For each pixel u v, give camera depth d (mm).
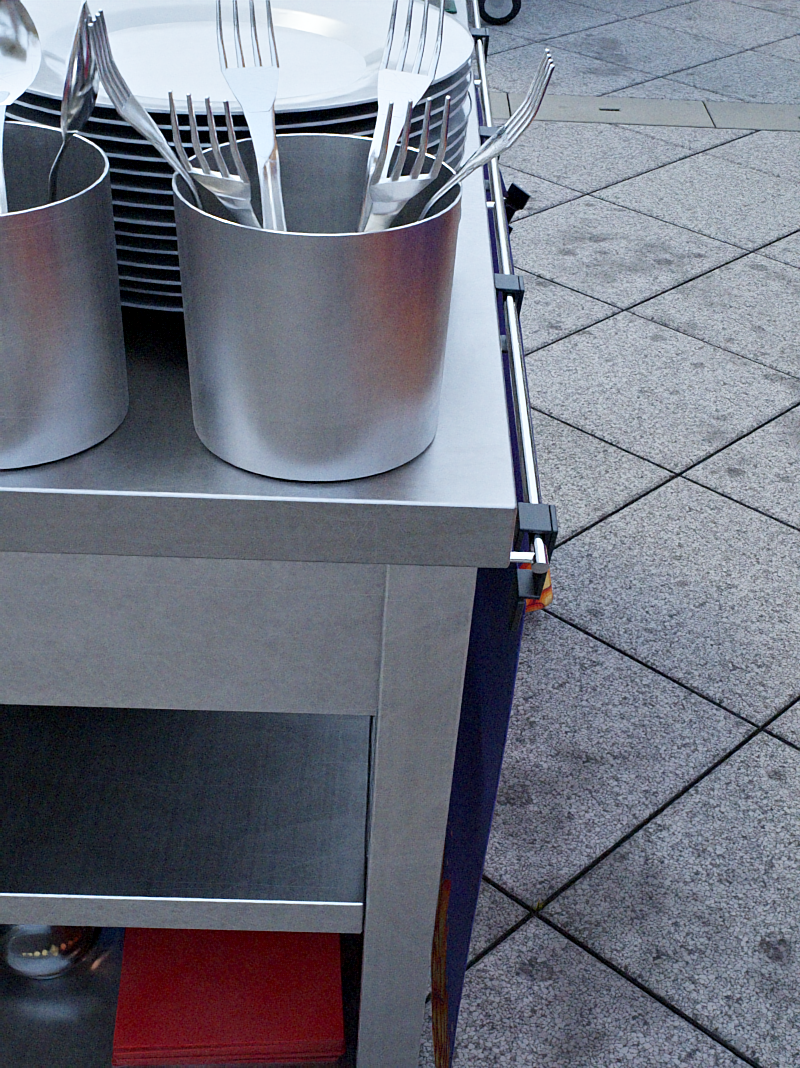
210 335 554
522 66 3623
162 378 654
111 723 924
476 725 978
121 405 612
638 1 4191
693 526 1948
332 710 759
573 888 1415
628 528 1938
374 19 744
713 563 1879
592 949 1358
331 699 752
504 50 3737
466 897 960
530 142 3165
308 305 524
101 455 598
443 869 1196
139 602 702
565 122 3284
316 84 680
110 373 591
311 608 704
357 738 923
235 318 538
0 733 912
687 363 2338
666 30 3949
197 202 548
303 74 692
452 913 1079
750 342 2412
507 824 1482
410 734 701
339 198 607
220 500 578
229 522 587
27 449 580
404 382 567
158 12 754
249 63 703
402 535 592
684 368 2323
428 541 594
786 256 2713
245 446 582
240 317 536
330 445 573
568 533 1922
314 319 529
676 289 2572
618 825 1487
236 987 1072
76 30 495
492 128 1080
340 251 509
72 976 1109
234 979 1077
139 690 748
